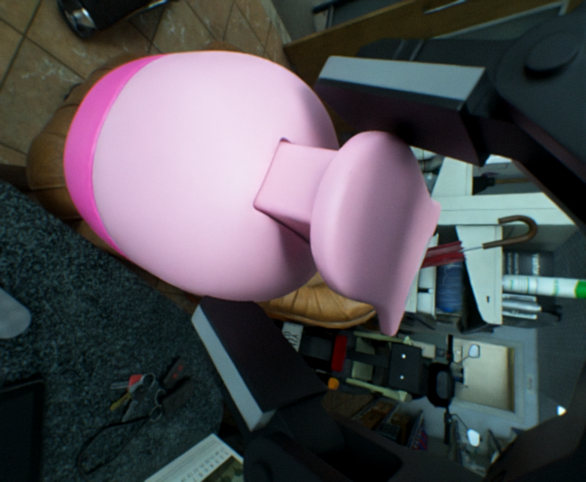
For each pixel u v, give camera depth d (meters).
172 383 0.475
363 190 0.061
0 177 0.755
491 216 1.105
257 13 1.847
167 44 1.285
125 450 0.421
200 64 0.068
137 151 0.065
